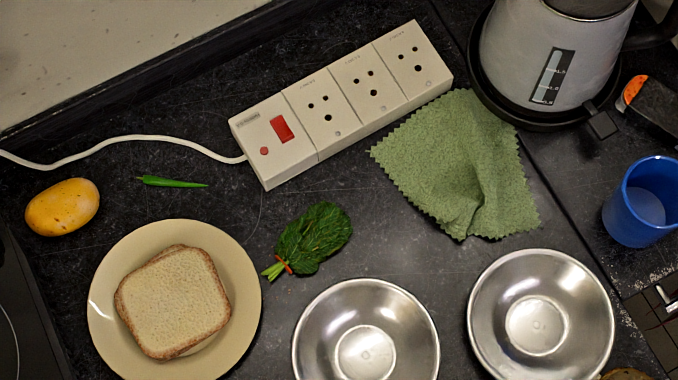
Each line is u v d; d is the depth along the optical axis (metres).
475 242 1.041
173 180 1.058
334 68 1.065
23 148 1.046
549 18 0.903
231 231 1.047
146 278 0.983
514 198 1.053
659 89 1.068
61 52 0.938
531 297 1.020
